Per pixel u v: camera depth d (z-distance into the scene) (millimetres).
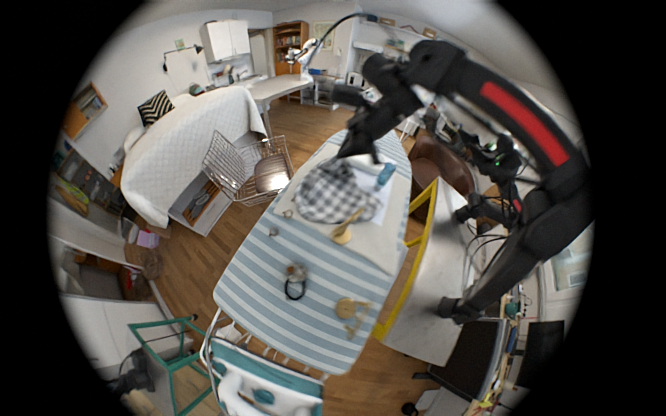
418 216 1246
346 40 1285
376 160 178
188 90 1046
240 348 176
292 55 1174
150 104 483
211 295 879
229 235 1167
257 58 2296
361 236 305
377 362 689
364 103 165
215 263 1024
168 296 749
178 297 781
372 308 232
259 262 265
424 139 1096
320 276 262
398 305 284
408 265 1124
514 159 107
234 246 1123
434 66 62
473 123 1444
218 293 221
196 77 1003
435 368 299
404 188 386
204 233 1097
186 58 608
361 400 471
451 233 355
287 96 2534
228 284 234
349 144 227
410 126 2154
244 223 1238
